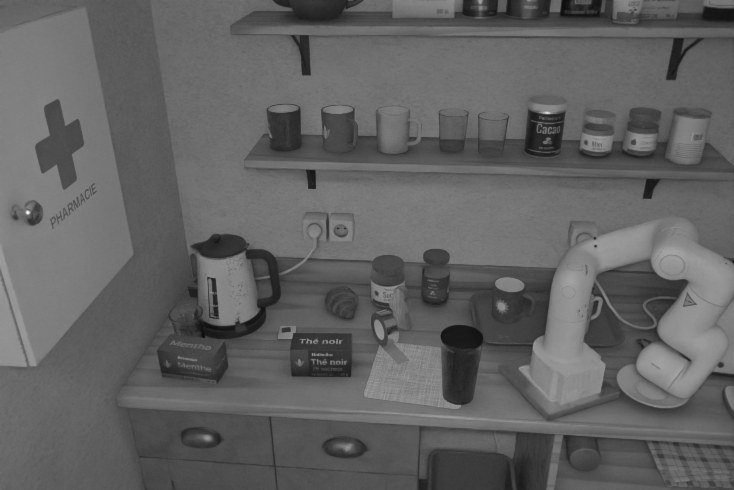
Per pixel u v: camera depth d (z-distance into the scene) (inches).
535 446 66.35
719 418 54.63
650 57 60.75
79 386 52.76
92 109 42.33
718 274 47.26
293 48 63.66
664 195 66.60
